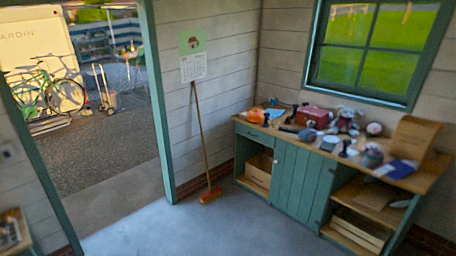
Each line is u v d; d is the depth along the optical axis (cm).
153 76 215.2
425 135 168.9
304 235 243.2
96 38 975.1
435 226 207.1
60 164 384.6
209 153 295.2
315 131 207.8
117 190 321.6
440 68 170.5
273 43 259.6
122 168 363.0
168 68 219.5
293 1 228.9
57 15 447.3
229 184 314.9
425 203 206.6
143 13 191.6
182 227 262.9
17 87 454.8
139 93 638.4
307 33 229.6
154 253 239.0
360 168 180.7
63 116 488.1
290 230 249.4
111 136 450.2
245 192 300.4
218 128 287.5
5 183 178.2
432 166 173.3
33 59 441.4
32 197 193.2
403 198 205.5
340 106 217.5
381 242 202.9
